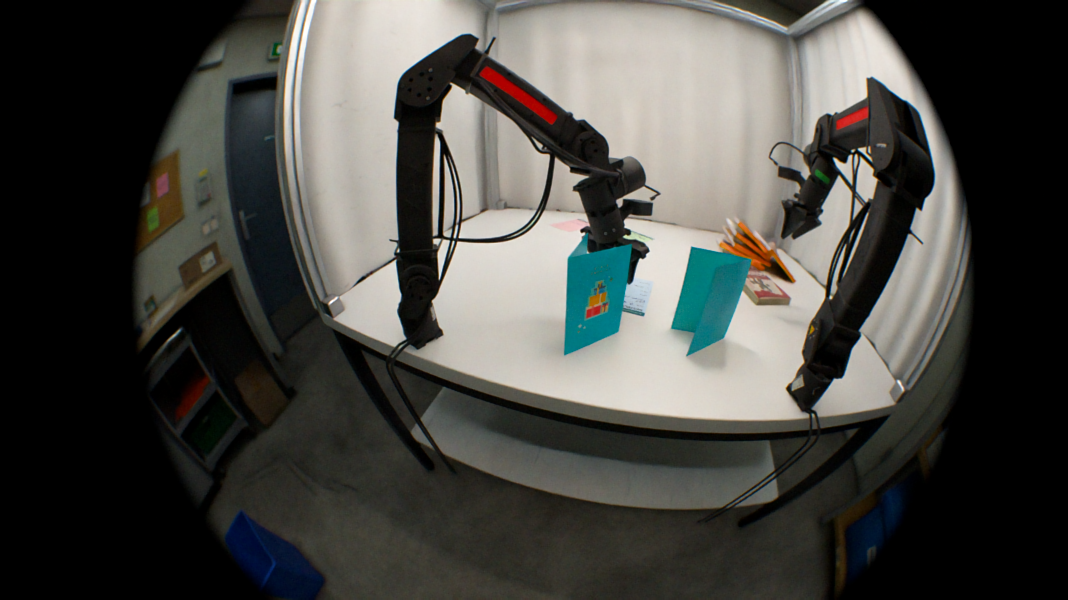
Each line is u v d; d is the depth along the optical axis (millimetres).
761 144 749
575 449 774
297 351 1309
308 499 517
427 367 371
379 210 614
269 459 567
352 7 233
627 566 516
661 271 628
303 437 782
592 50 774
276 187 1112
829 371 210
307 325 1587
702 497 558
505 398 346
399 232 304
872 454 374
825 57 275
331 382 1152
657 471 675
